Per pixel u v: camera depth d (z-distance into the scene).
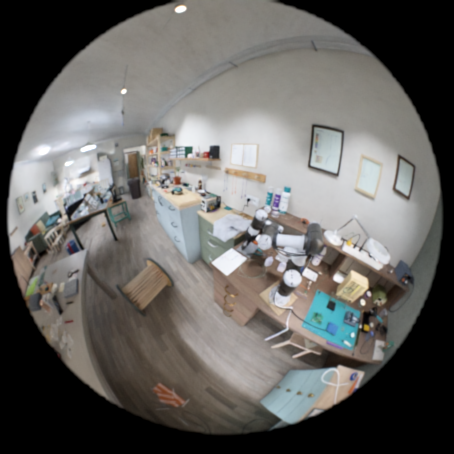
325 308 0.442
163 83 1.043
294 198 0.922
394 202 0.269
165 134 2.028
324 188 0.709
